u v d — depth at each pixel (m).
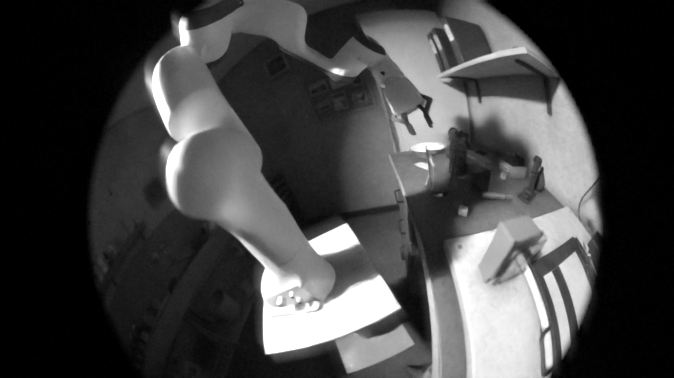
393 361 0.620
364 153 1.456
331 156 1.533
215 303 0.875
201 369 0.388
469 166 0.394
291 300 0.296
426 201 0.385
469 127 0.619
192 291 0.520
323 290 0.312
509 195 0.241
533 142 0.182
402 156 0.747
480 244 0.196
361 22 0.317
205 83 0.081
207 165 0.086
